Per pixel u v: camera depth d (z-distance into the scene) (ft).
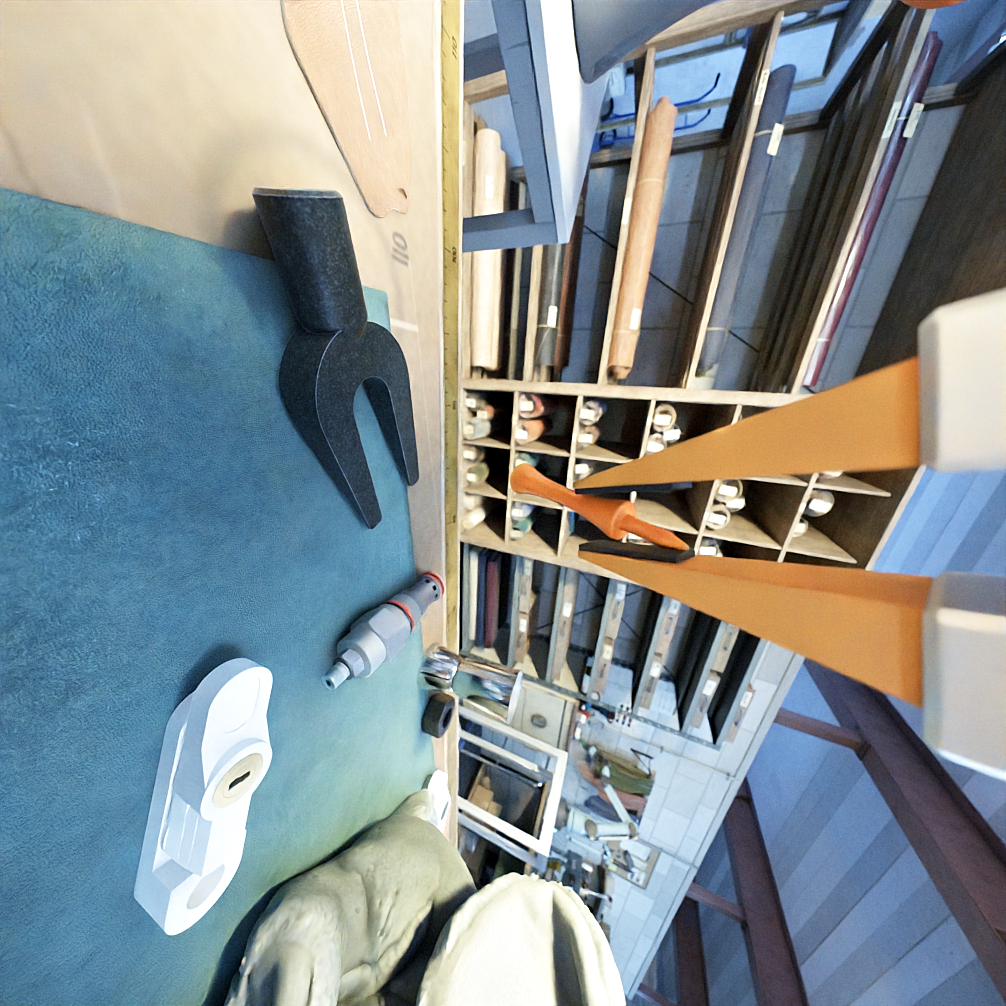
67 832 0.322
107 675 0.328
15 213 0.238
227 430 0.387
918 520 7.596
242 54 0.341
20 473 0.260
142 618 0.345
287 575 0.494
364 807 0.803
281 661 0.511
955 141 3.904
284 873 0.598
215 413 0.372
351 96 0.451
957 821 5.520
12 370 0.248
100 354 0.286
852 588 0.183
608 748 9.124
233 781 0.391
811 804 9.153
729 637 5.599
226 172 0.346
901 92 2.909
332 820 0.698
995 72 3.550
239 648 0.447
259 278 0.389
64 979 0.340
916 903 6.121
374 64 0.470
